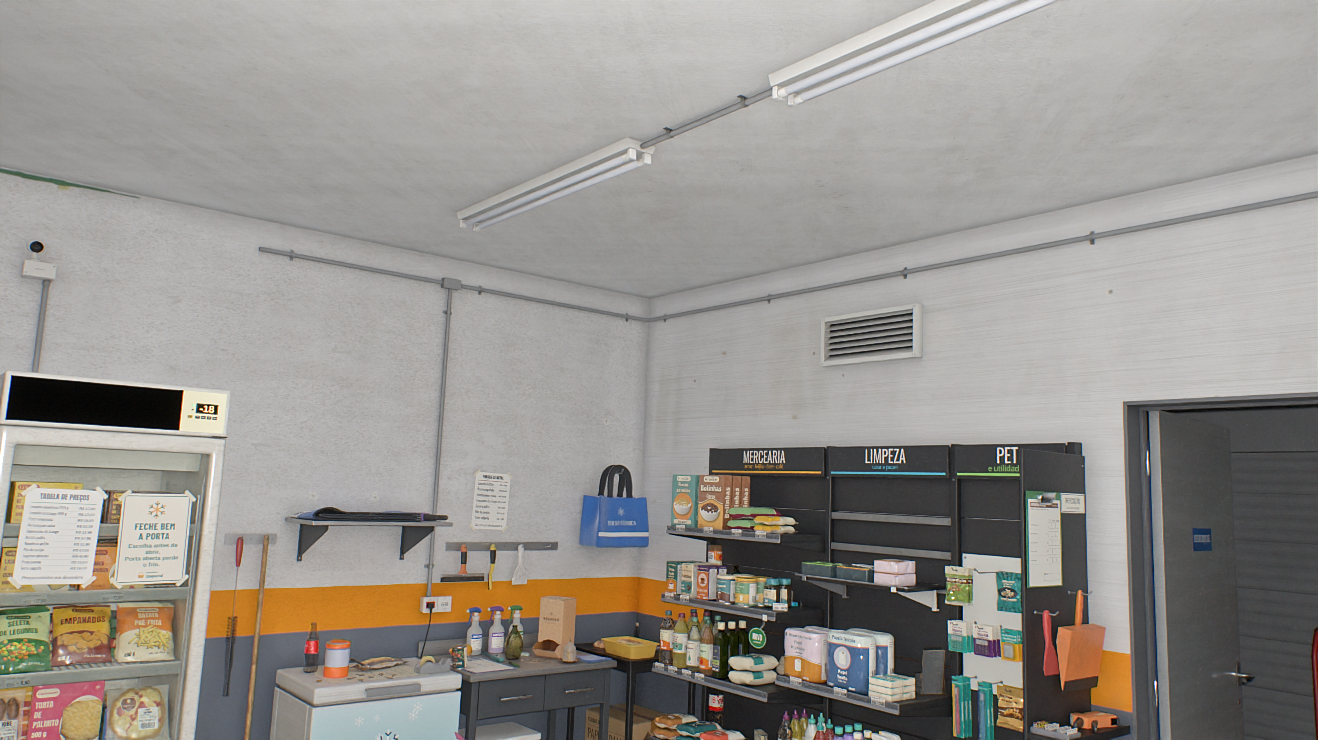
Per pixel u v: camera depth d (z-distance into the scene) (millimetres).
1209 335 3306
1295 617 6023
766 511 4518
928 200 3734
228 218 4313
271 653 4281
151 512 3202
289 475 4391
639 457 5684
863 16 2342
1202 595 3777
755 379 5023
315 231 4558
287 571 4352
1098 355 3601
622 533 5314
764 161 3371
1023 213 3854
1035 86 2694
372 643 4573
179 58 2737
